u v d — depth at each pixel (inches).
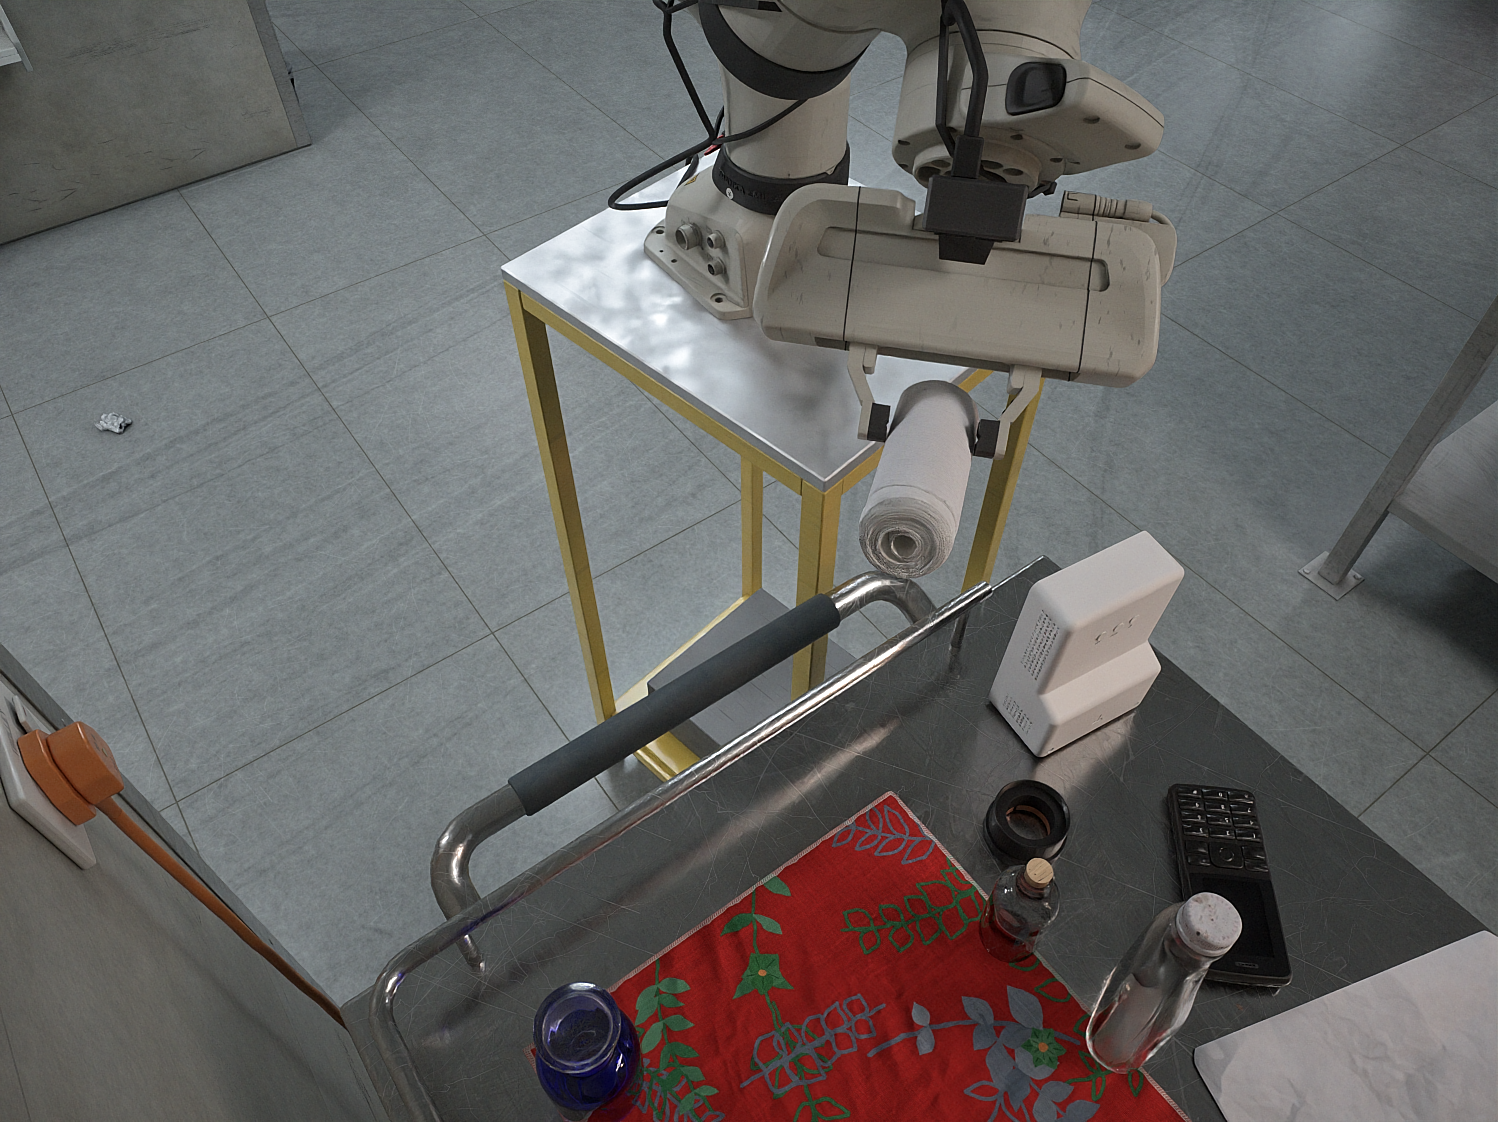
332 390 98.24
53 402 97.38
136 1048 22.83
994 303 20.80
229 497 89.72
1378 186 119.15
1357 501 88.82
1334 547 81.31
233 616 81.77
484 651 79.58
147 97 112.69
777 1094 25.03
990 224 18.06
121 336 103.38
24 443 93.98
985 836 29.02
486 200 118.20
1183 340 102.23
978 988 26.53
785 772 30.43
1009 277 20.87
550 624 81.14
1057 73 18.56
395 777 72.96
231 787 72.54
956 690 32.16
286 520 88.03
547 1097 25.05
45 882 22.98
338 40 142.99
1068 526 87.21
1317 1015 26.04
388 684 77.76
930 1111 24.79
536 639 80.26
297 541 86.57
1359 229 113.85
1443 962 26.86
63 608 82.33
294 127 123.49
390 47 141.63
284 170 122.35
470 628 80.94
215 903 32.16
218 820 70.99
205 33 112.17
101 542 86.60
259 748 74.44
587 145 125.53
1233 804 29.05
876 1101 24.93
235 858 69.29
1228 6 148.27
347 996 63.71
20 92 105.80
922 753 30.80
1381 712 75.86
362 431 94.75
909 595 36.21
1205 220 115.06
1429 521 74.24
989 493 51.31
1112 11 147.45
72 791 25.19
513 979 26.78
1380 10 147.25
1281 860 28.68
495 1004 26.40
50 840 24.62
